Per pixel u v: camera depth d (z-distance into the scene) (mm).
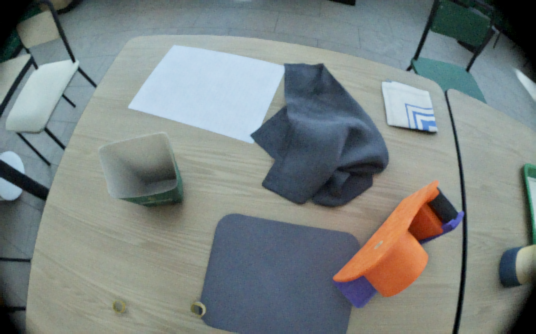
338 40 1555
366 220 356
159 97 435
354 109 414
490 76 1572
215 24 1609
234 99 431
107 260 328
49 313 282
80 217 351
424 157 396
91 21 1769
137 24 1664
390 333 292
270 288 319
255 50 479
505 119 445
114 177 296
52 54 1626
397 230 262
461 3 2012
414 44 1607
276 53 476
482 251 330
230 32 1568
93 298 304
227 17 1642
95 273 319
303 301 312
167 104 429
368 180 376
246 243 341
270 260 333
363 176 379
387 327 296
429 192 267
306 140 370
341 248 339
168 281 322
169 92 439
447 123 426
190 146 398
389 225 311
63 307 291
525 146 418
